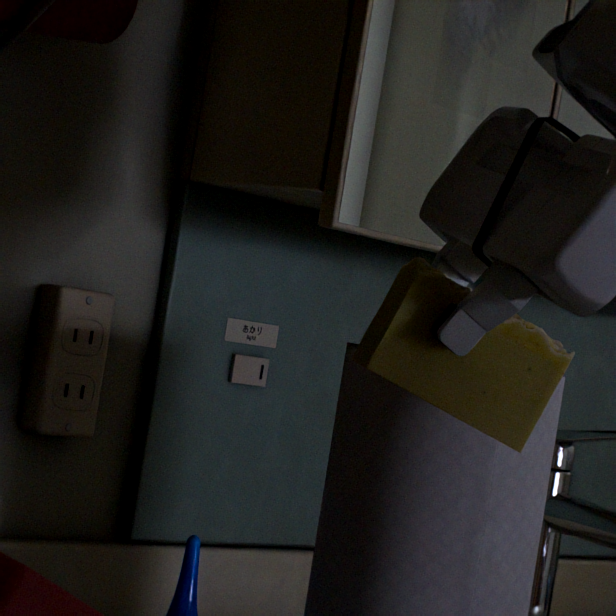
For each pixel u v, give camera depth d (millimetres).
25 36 1054
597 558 1530
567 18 1191
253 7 1118
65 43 1076
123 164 1118
